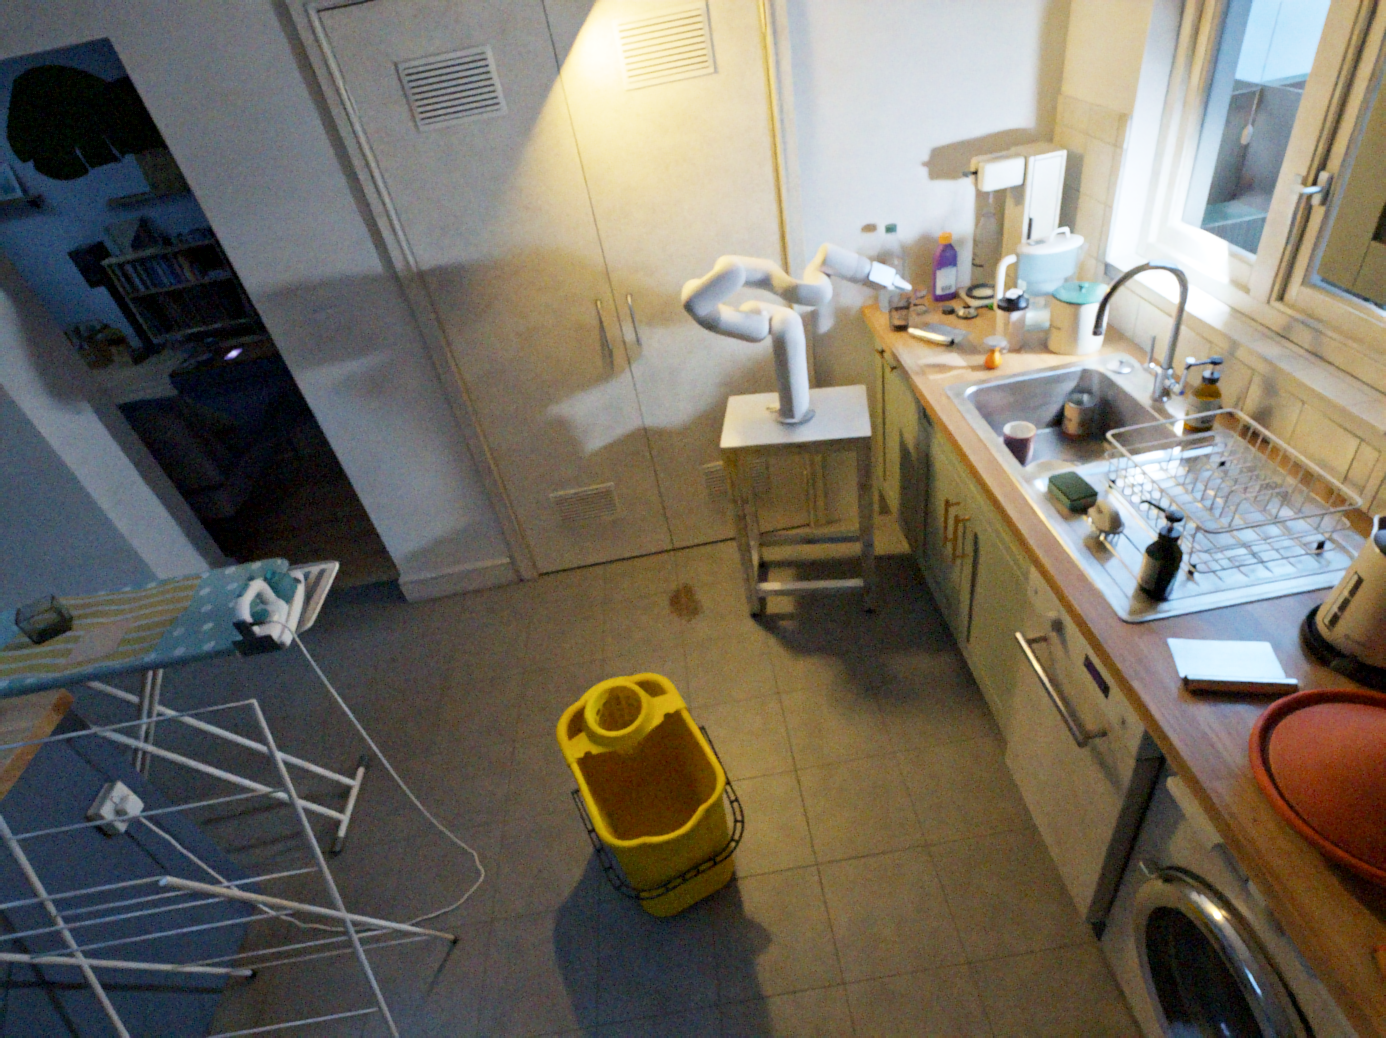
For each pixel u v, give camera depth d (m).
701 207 2.362
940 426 1.991
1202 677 1.206
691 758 2.056
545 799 2.330
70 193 5.867
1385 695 1.099
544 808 2.306
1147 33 1.834
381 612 3.180
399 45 2.039
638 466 2.916
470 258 2.391
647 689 2.100
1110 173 2.074
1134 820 1.453
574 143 2.221
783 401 2.355
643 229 2.386
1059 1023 1.665
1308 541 1.435
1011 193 2.331
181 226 6.080
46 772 1.642
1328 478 1.378
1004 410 2.105
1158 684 1.239
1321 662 1.222
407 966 1.996
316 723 2.739
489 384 2.655
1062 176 2.216
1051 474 1.709
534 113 2.165
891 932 1.868
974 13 2.114
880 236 2.466
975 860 1.972
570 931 1.999
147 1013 1.781
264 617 1.733
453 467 2.843
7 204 5.763
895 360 2.308
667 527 3.108
